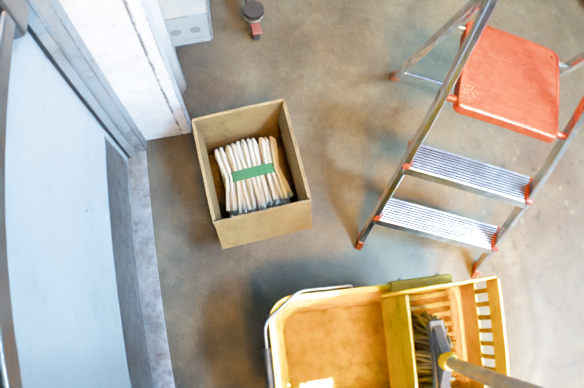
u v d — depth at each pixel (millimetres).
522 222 1702
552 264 1669
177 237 1651
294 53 1822
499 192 1306
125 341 1309
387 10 1884
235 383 1548
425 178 1327
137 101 1425
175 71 1612
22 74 853
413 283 1221
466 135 1771
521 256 1673
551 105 1122
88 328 1044
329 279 1636
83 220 1142
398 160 1739
